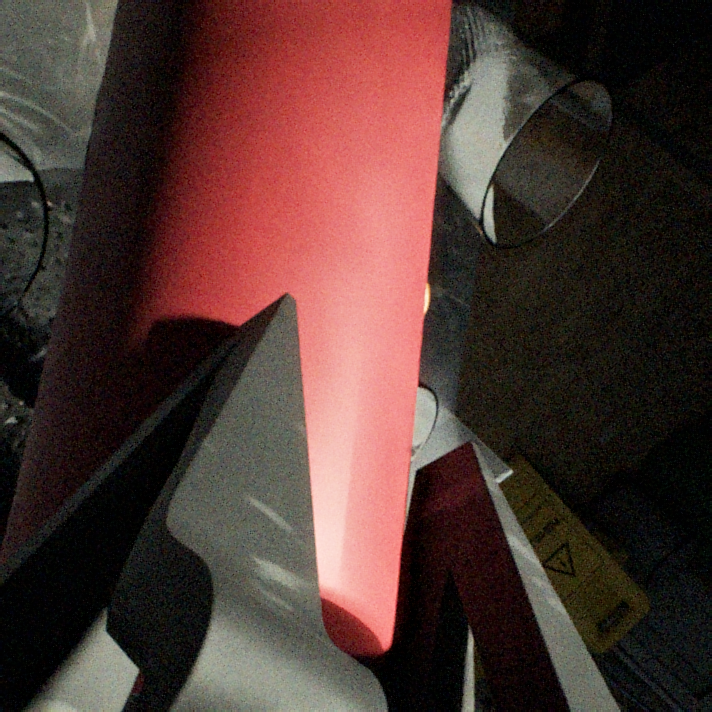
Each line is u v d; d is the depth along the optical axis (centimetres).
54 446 14.9
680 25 221.1
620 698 424.3
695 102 278.6
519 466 351.2
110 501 12.6
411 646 16.4
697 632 448.2
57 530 12.3
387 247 16.8
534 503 349.9
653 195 296.2
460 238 77.5
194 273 15.3
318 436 14.9
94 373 15.0
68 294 16.3
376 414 15.8
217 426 11.3
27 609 11.9
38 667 11.9
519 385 320.2
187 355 14.8
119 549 12.6
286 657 8.9
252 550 10.6
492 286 272.9
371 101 17.3
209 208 15.7
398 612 16.7
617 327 337.6
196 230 15.5
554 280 291.6
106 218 16.2
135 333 15.0
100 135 17.4
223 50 16.7
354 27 17.5
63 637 12.1
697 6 220.7
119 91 17.4
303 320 15.4
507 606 15.5
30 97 49.4
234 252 15.4
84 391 15.0
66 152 52.3
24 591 11.9
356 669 9.7
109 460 13.5
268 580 10.5
